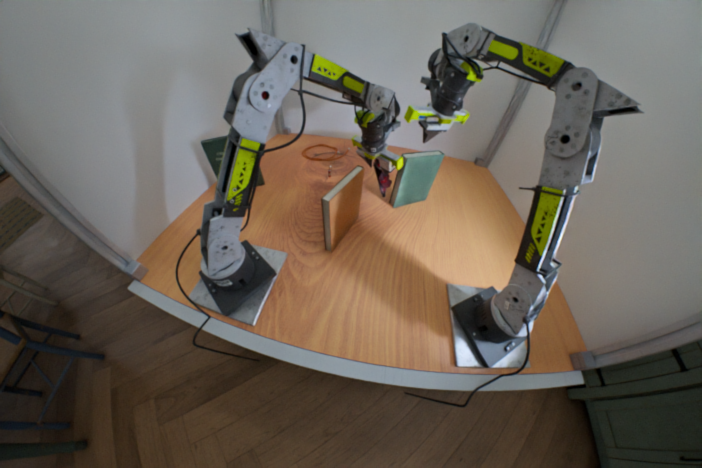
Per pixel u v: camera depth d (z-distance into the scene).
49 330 0.439
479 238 0.555
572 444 0.481
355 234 0.528
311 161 0.810
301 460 0.517
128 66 0.261
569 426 0.543
